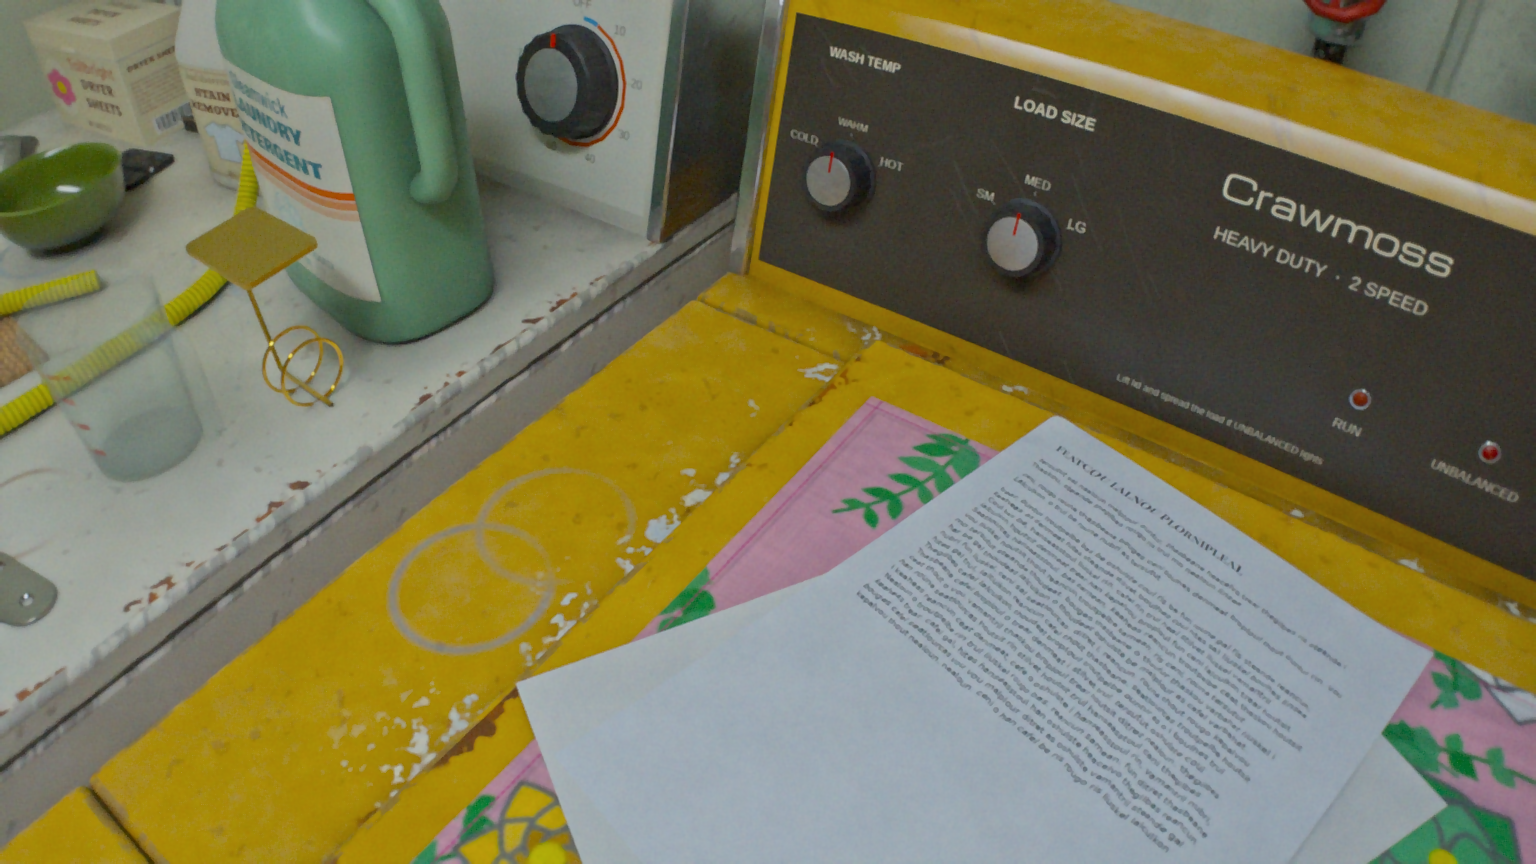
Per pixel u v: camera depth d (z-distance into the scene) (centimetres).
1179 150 46.1
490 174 73.9
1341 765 35.1
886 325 59.1
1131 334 50.7
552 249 66.2
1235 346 47.7
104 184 66.2
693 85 62.3
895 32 52.4
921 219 55.4
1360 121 41.6
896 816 34.9
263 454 51.9
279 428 53.4
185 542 47.2
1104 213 49.3
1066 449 49.0
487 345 58.5
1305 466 47.4
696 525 45.9
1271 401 47.4
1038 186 50.9
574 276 63.7
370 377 56.6
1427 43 53.1
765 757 36.9
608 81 63.7
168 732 39.2
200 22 65.1
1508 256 38.9
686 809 35.3
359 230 53.2
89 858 34.8
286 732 39.4
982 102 51.0
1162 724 37.2
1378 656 38.9
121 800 36.8
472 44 70.4
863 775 36.2
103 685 42.9
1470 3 50.8
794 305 61.0
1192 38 48.5
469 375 56.6
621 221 68.1
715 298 61.7
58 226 64.8
